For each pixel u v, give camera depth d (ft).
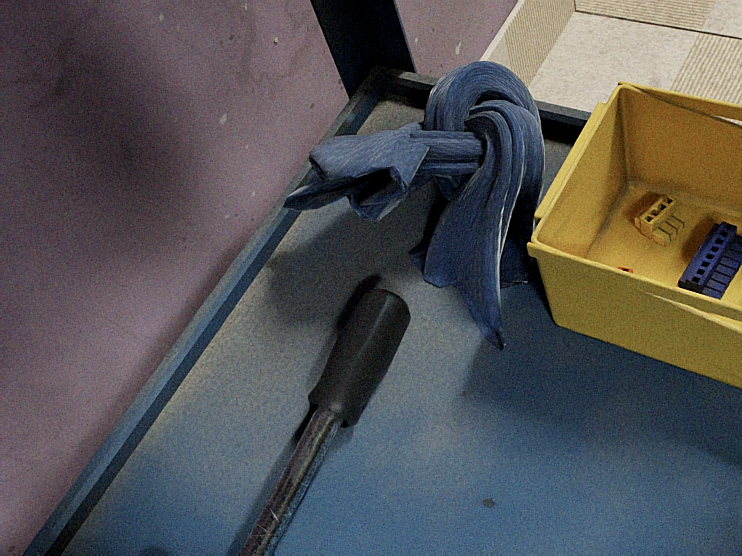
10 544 1.823
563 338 1.528
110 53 1.673
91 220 1.752
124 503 1.565
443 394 1.527
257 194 2.163
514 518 1.378
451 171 1.558
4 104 1.518
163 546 1.500
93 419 1.918
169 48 1.791
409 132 1.575
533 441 1.439
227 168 2.044
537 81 3.262
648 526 1.321
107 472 1.578
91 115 1.678
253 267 1.759
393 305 1.549
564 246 1.470
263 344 1.679
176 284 2.014
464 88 1.621
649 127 1.520
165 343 2.041
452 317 1.608
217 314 1.707
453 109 1.615
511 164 1.497
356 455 1.504
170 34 1.783
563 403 1.463
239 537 1.475
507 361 1.531
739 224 1.556
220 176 2.031
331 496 1.474
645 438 1.396
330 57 2.247
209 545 1.480
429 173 1.560
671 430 1.393
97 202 1.752
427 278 1.664
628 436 1.405
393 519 1.426
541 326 1.552
